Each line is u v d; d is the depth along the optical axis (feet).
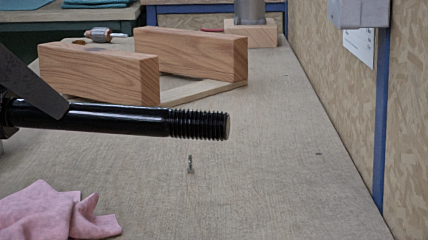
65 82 4.163
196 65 4.542
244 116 3.795
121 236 2.379
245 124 3.647
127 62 3.794
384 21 2.377
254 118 3.753
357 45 3.010
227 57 4.368
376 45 2.658
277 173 2.938
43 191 2.599
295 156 3.143
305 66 5.009
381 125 2.538
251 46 5.801
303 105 3.994
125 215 2.548
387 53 2.456
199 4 9.899
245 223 2.462
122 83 3.855
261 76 4.748
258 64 5.140
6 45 11.963
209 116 1.408
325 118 3.727
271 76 4.742
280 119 3.725
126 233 2.401
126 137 3.467
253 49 5.734
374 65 2.701
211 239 2.344
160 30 4.708
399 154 2.338
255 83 4.550
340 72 3.498
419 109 2.086
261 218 2.500
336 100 3.641
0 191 2.800
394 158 2.408
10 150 3.303
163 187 2.808
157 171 2.989
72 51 4.060
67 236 2.235
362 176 2.983
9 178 2.940
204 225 2.452
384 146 2.546
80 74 4.061
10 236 2.184
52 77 4.230
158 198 2.698
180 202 2.656
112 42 6.196
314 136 3.424
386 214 2.546
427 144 2.010
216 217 2.516
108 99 3.956
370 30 2.737
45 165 3.089
